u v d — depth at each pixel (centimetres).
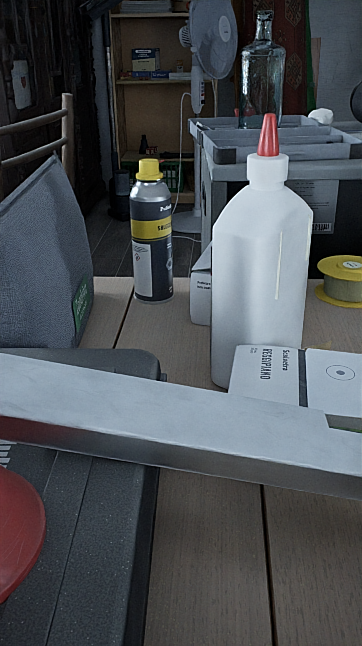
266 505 44.3
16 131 147.8
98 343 67.6
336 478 35.2
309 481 35.4
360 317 72.7
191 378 60.6
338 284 75.6
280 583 38.1
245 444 35.4
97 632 25.5
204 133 93.1
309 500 44.7
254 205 50.9
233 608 36.5
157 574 38.8
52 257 57.8
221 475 35.4
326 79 375.0
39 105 265.9
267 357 50.6
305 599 37.0
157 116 390.1
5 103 222.1
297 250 54.6
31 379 37.0
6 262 48.4
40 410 34.5
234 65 340.0
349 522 42.7
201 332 69.7
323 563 39.5
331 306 75.7
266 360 50.1
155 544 41.1
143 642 33.3
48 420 33.9
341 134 91.0
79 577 28.1
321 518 43.1
